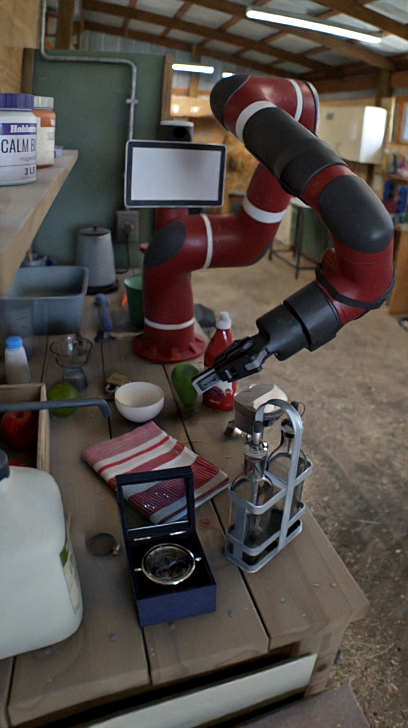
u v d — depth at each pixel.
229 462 0.839
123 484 0.541
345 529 1.757
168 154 1.096
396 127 5.259
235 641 0.483
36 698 0.390
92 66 1.639
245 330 3.676
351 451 2.290
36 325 1.229
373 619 1.333
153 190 1.107
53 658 0.429
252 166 7.459
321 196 0.619
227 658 0.473
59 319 1.245
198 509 0.711
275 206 1.068
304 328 0.673
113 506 0.689
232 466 0.828
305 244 5.876
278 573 0.598
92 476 0.750
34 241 1.763
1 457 0.426
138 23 5.850
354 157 5.233
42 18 1.486
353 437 2.411
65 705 0.408
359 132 5.104
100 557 0.584
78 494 0.701
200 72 6.736
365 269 0.634
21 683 0.400
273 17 3.327
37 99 0.834
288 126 0.696
